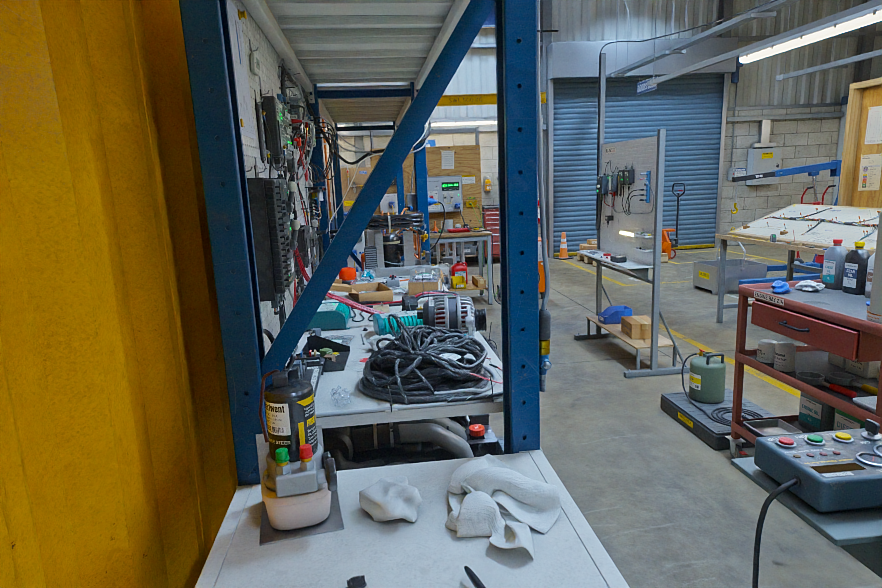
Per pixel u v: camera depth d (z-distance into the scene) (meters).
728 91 10.590
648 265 4.269
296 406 0.938
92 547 0.810
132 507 0.880
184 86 1.272
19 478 0.618
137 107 1.002
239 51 1.413
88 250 0.793
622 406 3.781
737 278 6.881
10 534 0.598
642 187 4.298
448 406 1.264
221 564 0.896
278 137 1.685
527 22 1.052
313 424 0.970
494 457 1.116
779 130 10.654
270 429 0.952
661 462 3.050
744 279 6.894
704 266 7.071
